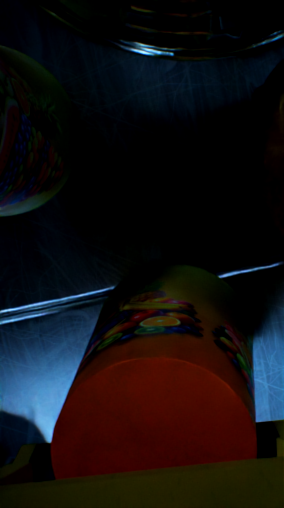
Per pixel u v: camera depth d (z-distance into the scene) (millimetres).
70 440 191
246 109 294
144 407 190
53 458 192
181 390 190
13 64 235
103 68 287
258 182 213
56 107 264
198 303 251
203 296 264
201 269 308
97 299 311
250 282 312
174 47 280
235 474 167
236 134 296
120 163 297
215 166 299
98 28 277
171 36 274
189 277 287
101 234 303
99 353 207
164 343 199
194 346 203
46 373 317
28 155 230
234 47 284
